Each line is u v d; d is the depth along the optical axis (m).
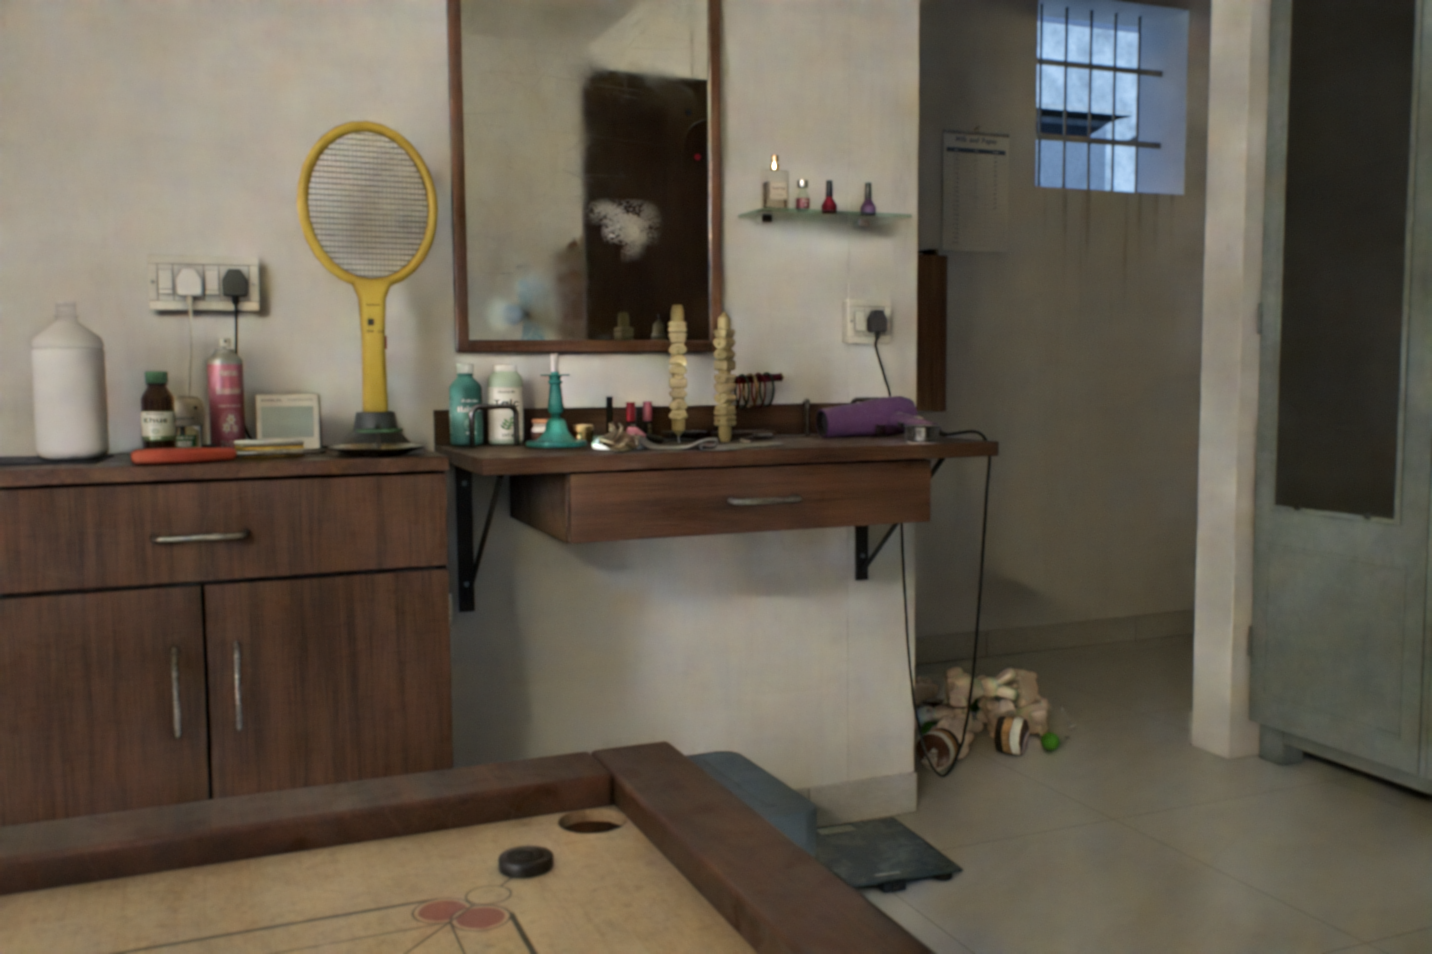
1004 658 3.989
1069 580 4.127
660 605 2.371
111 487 1.710
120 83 1.956
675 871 0.721
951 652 3.955
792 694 2.494
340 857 0.746
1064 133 4.125
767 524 2.007
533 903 0.680
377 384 2.028
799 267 2.429
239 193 2.033
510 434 2.155
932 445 2.109
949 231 3.841
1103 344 4.107
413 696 1.890
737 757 2.376
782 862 0.680
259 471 1.777
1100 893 2.209
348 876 0.718
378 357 2.026
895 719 2.592
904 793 2.600
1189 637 4.283
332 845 0.763
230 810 0.767
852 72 2.442
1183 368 4.244
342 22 2.074
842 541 2.512
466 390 2.107
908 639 2.481
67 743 1.713
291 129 2.056
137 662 1.739
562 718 2.313
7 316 1.921
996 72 3.871
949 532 3.933
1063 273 4.025
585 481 1.884
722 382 2.178
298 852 0.754
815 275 2.444
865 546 2.524
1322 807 2.633
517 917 0.662
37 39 1.909
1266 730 2.935
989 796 2.709
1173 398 4.238
